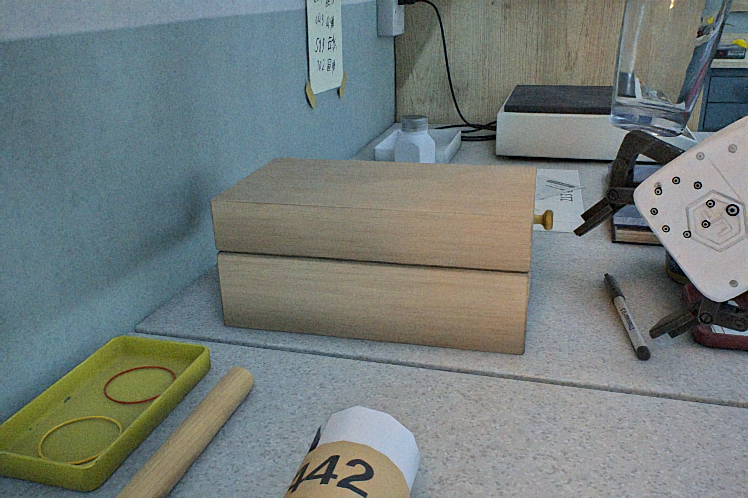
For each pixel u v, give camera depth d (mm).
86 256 543
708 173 454
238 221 562
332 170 642
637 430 451
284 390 506
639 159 1080
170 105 641
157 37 613
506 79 1386
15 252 471
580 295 646
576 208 889
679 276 658
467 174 618
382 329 566
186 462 412
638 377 511
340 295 564
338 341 573
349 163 666
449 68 1409
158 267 643
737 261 457
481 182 592
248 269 576
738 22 3706
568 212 874
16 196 468
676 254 483
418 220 525
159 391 503
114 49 557
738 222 450
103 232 561
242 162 794
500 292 530
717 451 430
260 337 583
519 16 1338
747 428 451
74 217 526
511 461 425
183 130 666
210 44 703
